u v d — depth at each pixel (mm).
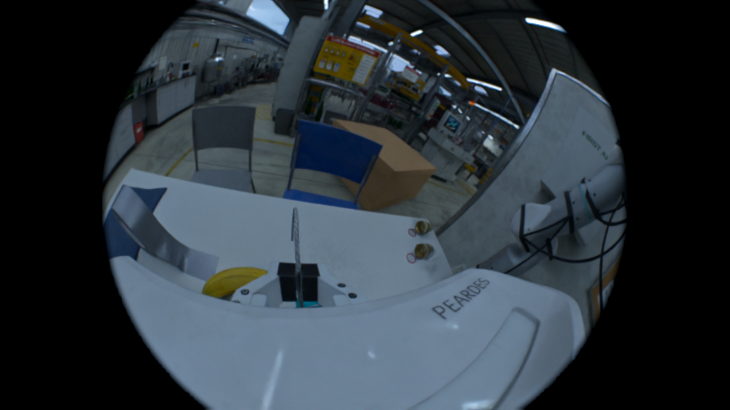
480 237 702
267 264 215
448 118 2419
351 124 1707
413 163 1553
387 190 1398
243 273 157
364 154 726
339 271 266
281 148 1714
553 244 189
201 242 165
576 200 97
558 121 235
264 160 1434
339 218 360
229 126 522
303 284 65
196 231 169
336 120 1621
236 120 522
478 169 6889
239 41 1912
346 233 337
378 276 289
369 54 1586
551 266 269
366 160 743
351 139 682
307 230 301
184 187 195
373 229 379
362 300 53
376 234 371
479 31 1793
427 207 2103
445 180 3286
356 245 325
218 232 199
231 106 463
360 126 1793
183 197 182
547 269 285
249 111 521
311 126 595
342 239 322
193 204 193
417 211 1915
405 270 324
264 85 4675
